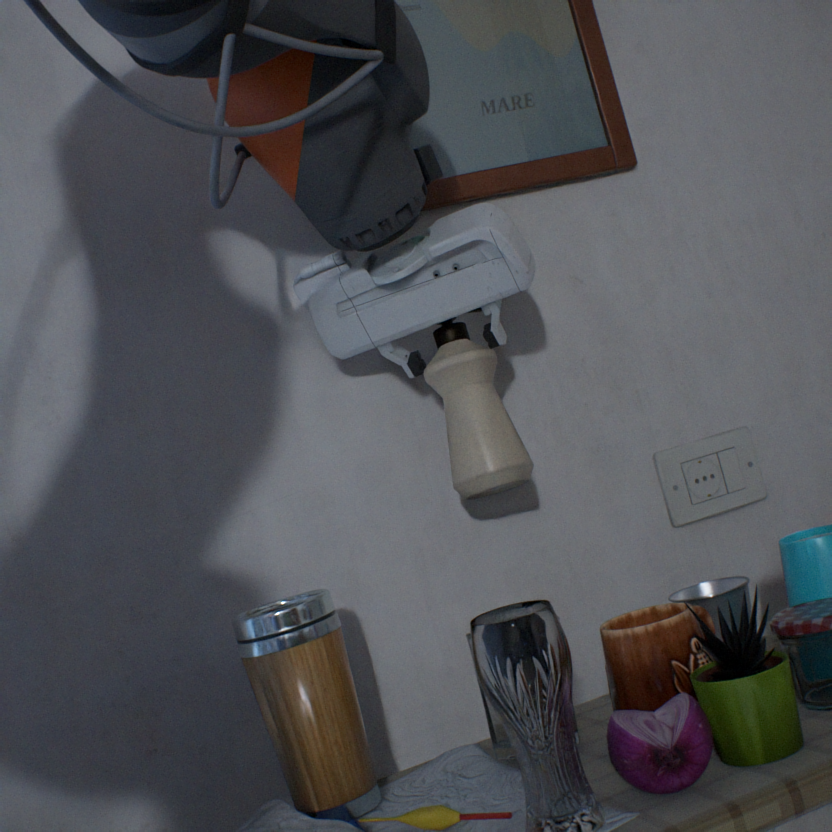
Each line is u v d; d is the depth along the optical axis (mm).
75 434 1046
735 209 1286
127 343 1068
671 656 890
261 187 1122
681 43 1286
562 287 1211
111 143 1082
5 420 1029
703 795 783
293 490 1102
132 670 1040
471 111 1187
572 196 1225
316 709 923
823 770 778
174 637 1054
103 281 1067
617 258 1234
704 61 1293
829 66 1345
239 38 762
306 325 1122
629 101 1258
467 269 1002
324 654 930
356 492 1120
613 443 1210
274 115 896
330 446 1117
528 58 1214
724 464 1238
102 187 1075
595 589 1187
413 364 1074
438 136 1173
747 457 1249
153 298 1080
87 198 1070
